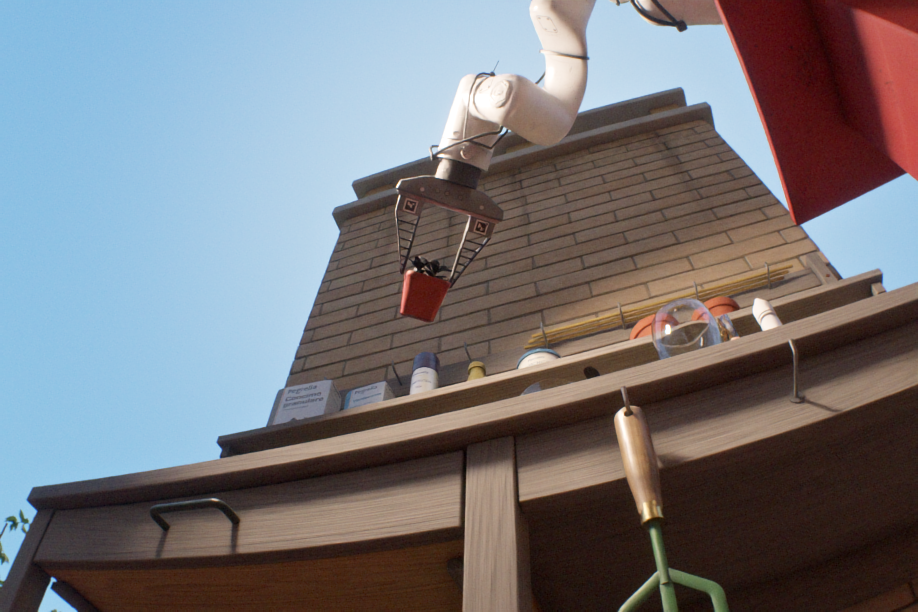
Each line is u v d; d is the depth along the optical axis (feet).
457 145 2.892
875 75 0.919
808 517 2.226
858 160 1.235
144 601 2.174
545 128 2.822
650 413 1.828
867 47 0.893
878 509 2.231
